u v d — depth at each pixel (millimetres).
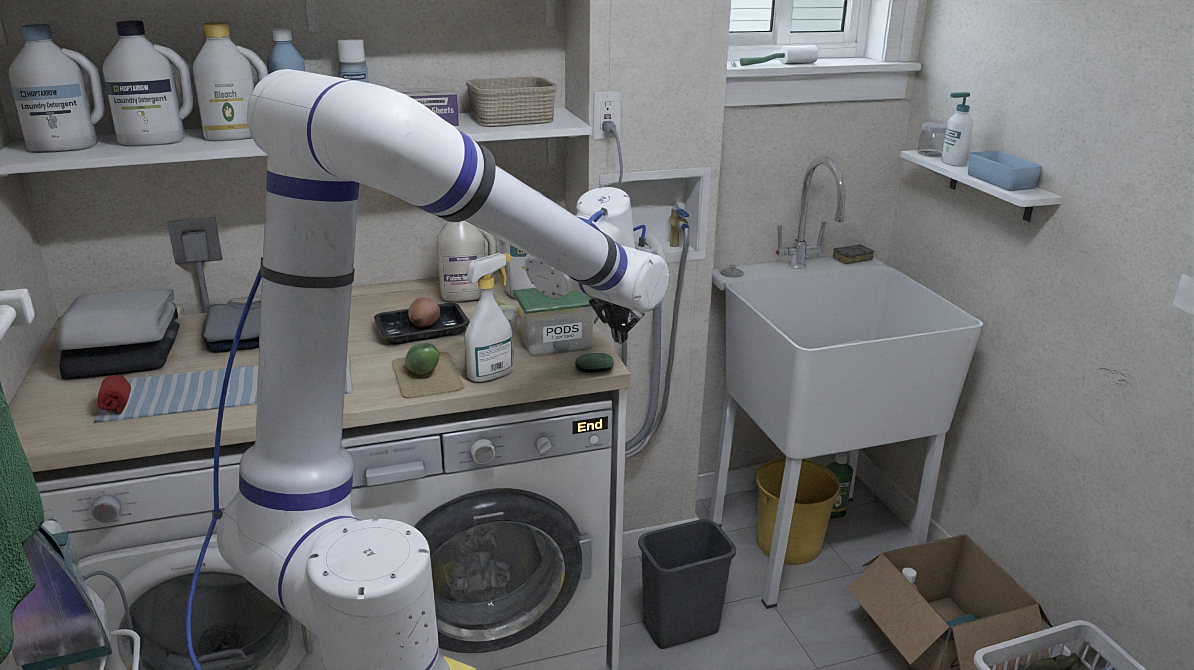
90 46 1945
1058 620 2309
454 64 2202
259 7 2016
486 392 1844
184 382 1861
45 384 1851
